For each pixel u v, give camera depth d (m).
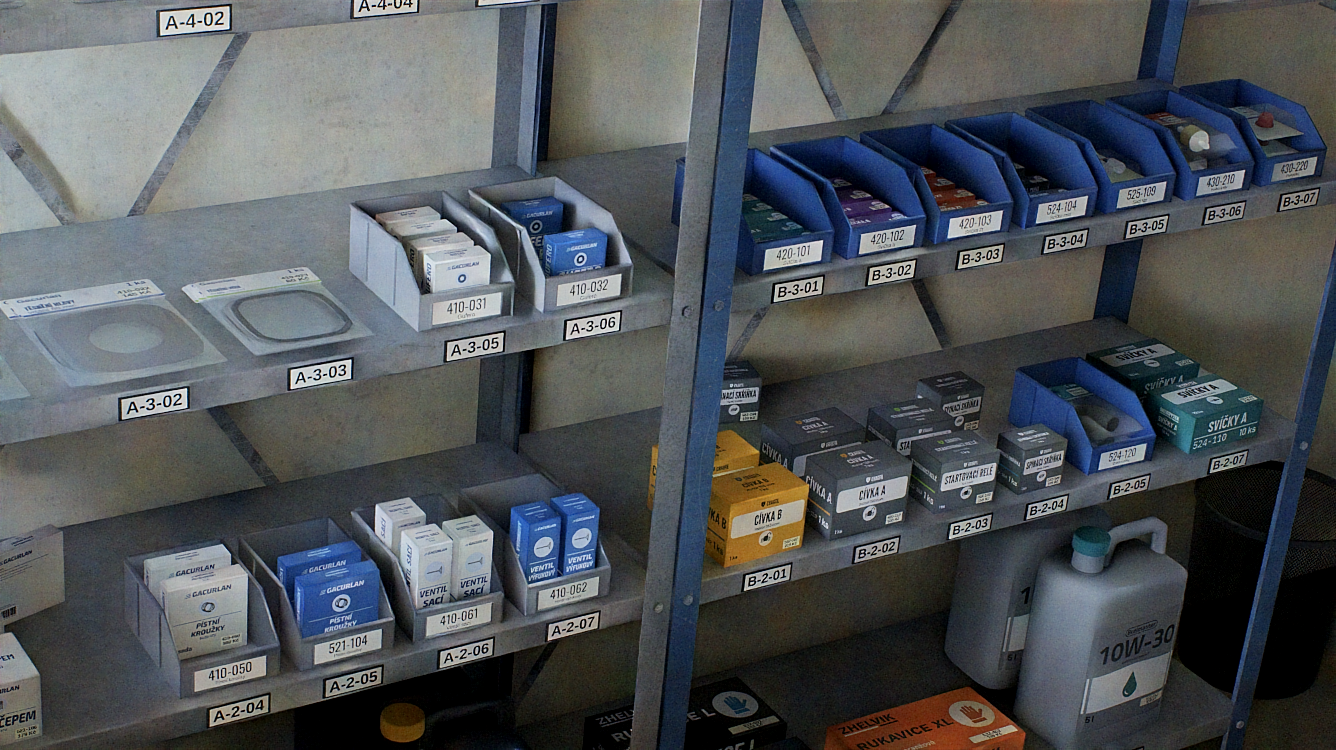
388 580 2.504
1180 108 2.949
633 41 2.784
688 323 2.462
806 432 2.807
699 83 2.340
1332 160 3.001
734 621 3.284
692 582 2.624
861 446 2.786
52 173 2.463
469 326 2.335
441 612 2.475
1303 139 2.953
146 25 2.008
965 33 3.057
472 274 2.336
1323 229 3.611
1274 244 3.564
